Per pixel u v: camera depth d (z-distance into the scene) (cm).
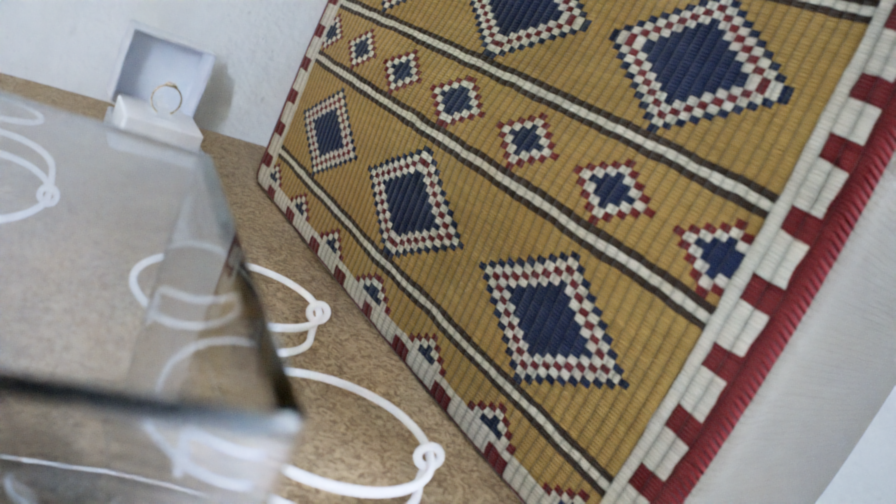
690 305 17.1
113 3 37.6
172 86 34.4
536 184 21.6
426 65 27.6
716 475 16.6
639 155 19.4
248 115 46.0
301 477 15.0
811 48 16.1
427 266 25.4
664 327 17.6
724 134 17.6
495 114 23.9
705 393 16.5
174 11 39.9
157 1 39.0
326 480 15.2
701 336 16.8
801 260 15.2
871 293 18.0
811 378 17.9
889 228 16.5
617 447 18.2
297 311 26.0
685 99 18.8
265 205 35.7
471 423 22.5
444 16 28.1
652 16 20.5
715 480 16.7
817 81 15.7
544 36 23.7
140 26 35.1
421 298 25.5
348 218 30.1
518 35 24.7
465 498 19.6
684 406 16.9
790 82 16.3
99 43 38.2
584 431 19.2
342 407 21.2
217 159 39.3
